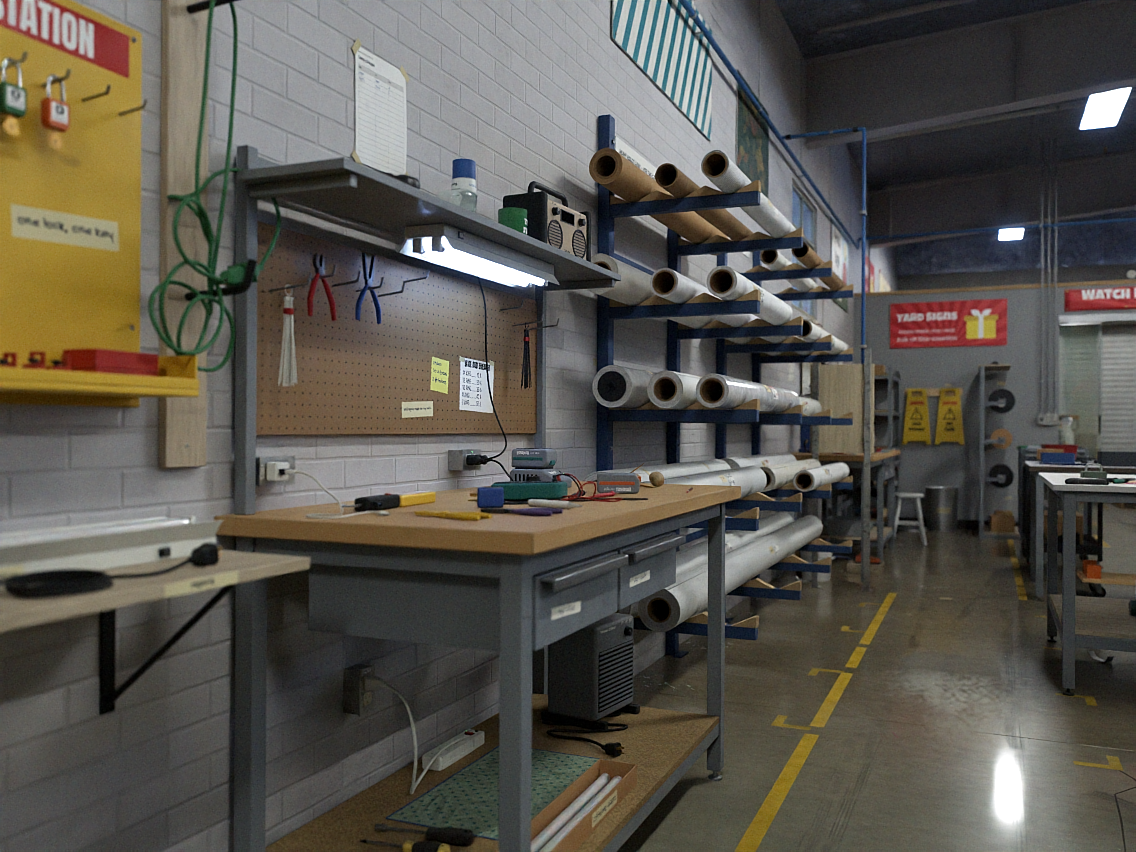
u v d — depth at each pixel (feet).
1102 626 13.168
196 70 5.979
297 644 6.986
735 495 9.594
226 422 6.323
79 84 5.244
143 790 5.715
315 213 7.150
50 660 5.142
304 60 7.028
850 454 22.615
